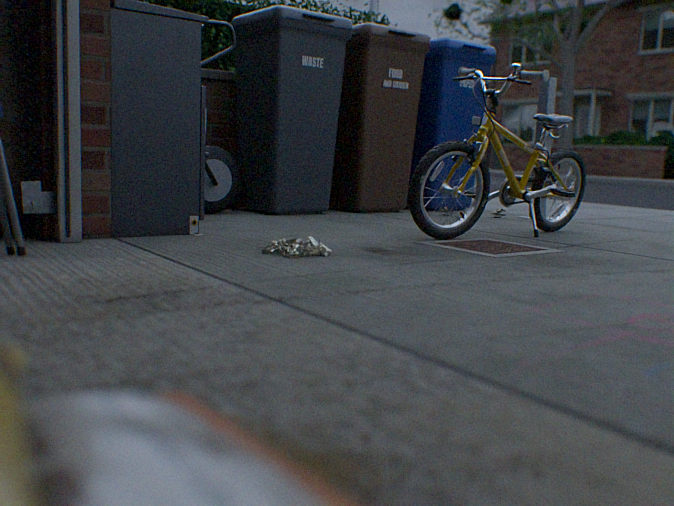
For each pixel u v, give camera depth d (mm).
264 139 3333
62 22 2053
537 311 1442
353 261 2021
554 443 765
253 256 2039
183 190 2460
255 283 1624
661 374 1035
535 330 1278
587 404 893
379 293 1565
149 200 2388
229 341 1122
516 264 2092
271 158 3302
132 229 2366
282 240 2119
